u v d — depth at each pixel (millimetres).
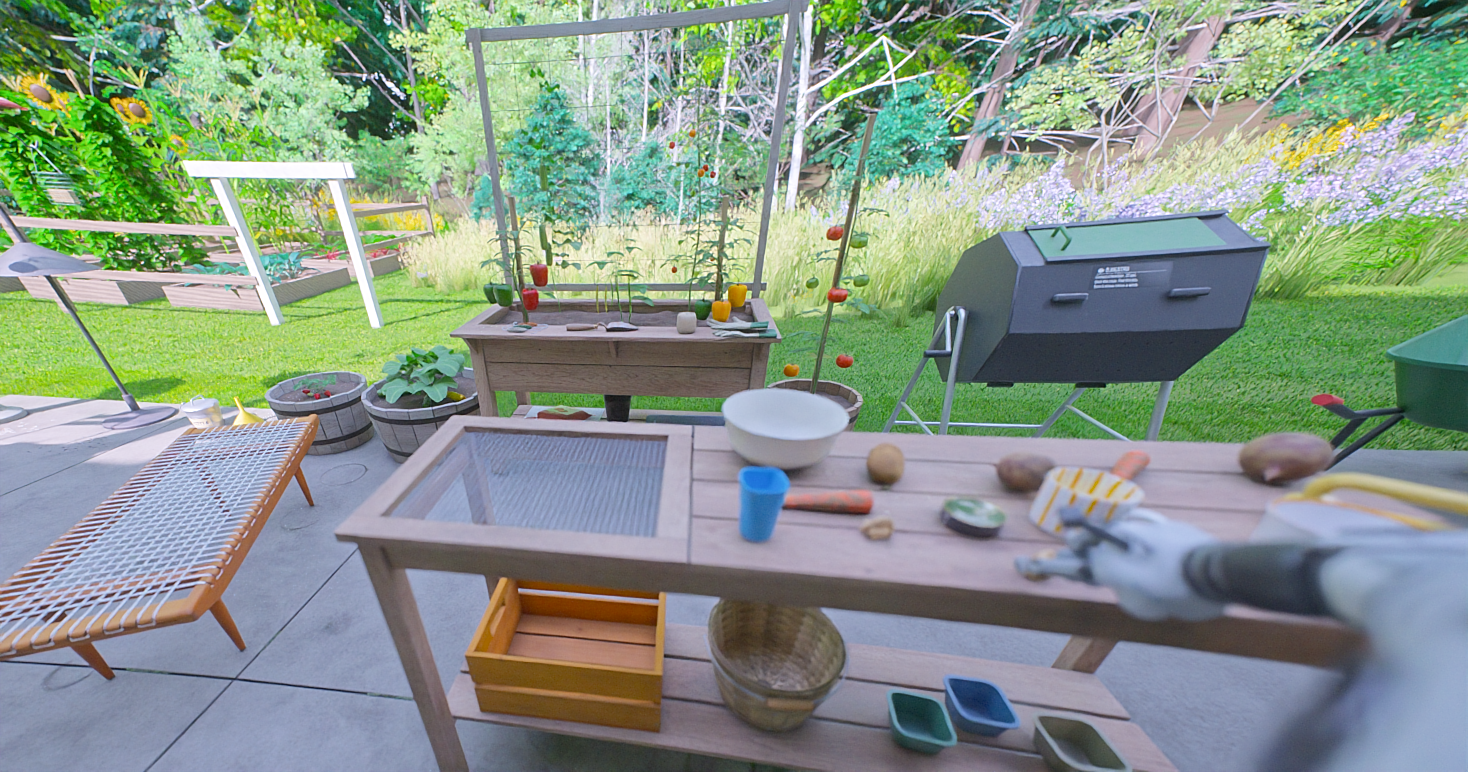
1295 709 190
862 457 964
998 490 852
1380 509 790
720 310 1942
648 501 2288
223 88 8861
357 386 2907
